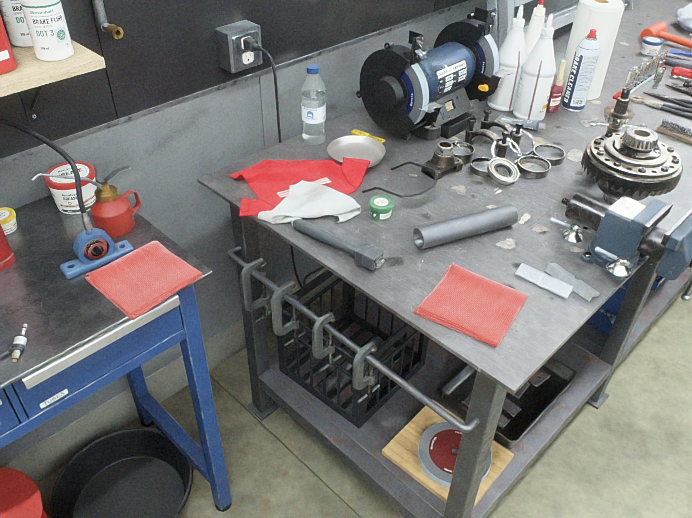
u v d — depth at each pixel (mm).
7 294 1186
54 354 1071
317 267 2392
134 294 1184
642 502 1855
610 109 1510
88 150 1477
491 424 1227
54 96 1359
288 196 1457
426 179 1544
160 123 1586
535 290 1230
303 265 2319
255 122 1817
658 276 2334
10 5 1130
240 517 1790
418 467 1684
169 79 1545
